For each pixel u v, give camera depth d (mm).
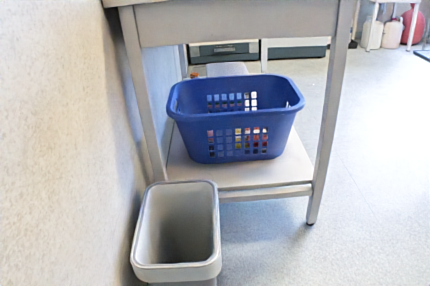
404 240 1041
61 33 467
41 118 402
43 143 403
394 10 3178
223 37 734
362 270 957
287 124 1065
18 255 325
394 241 1042
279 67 2723
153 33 720
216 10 695
